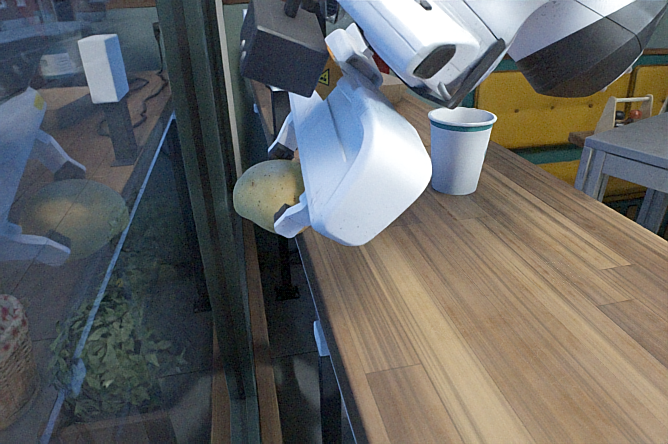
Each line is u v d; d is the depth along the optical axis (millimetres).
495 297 363
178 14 513
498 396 275
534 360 301
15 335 1296
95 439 900
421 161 263
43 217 2633
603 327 328
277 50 252
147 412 974
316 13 1296
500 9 246
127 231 1369
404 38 215
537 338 319
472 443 246
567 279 383
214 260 676
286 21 267
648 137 748
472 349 311
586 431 251
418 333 327
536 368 294
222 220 648
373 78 347
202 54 539
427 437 251
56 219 2606
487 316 342
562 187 557
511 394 276
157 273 1191
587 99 1932
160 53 528
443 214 496
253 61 254
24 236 2427
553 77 329
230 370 778
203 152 590
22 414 1379
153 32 516
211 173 612
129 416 914
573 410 264
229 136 1587
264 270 2096
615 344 312
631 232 453
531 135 1935
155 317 997
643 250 422
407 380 288
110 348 872
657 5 300
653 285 372
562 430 252
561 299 359
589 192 775
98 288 981
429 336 324
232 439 750
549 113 1935
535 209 504
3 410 1315
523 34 323
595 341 315
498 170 612
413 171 257
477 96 1826
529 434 250
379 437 251
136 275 1157
